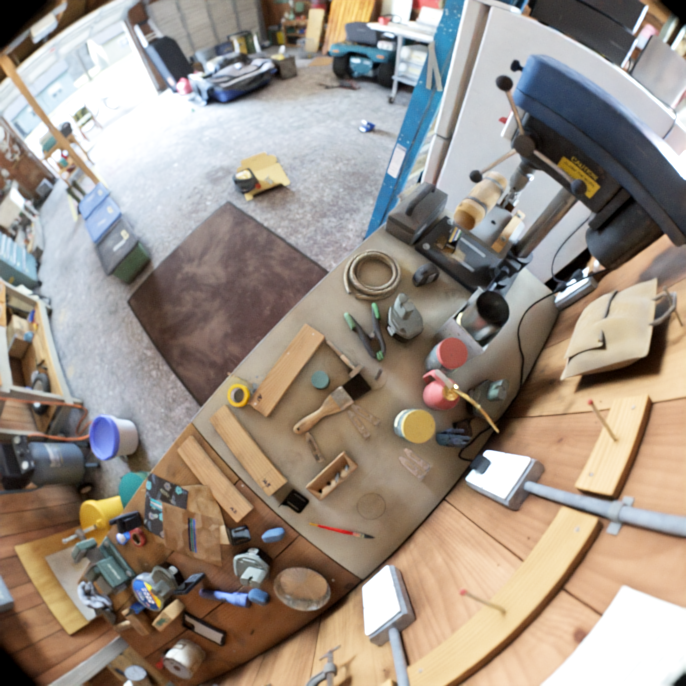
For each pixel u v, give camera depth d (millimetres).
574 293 662
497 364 710
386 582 423
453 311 750
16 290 1252
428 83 676
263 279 1803
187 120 2558
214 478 609
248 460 625
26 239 1845
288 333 731
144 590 463
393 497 621
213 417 651
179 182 2141
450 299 760
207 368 1639
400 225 751
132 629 427
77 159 1524
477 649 163
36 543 590
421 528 586
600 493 214
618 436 241
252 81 2336
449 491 629
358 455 650
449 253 768
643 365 277
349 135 2269
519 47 309
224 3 2072
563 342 616
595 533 184
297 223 1938
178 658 350
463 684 133
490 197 550
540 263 864
